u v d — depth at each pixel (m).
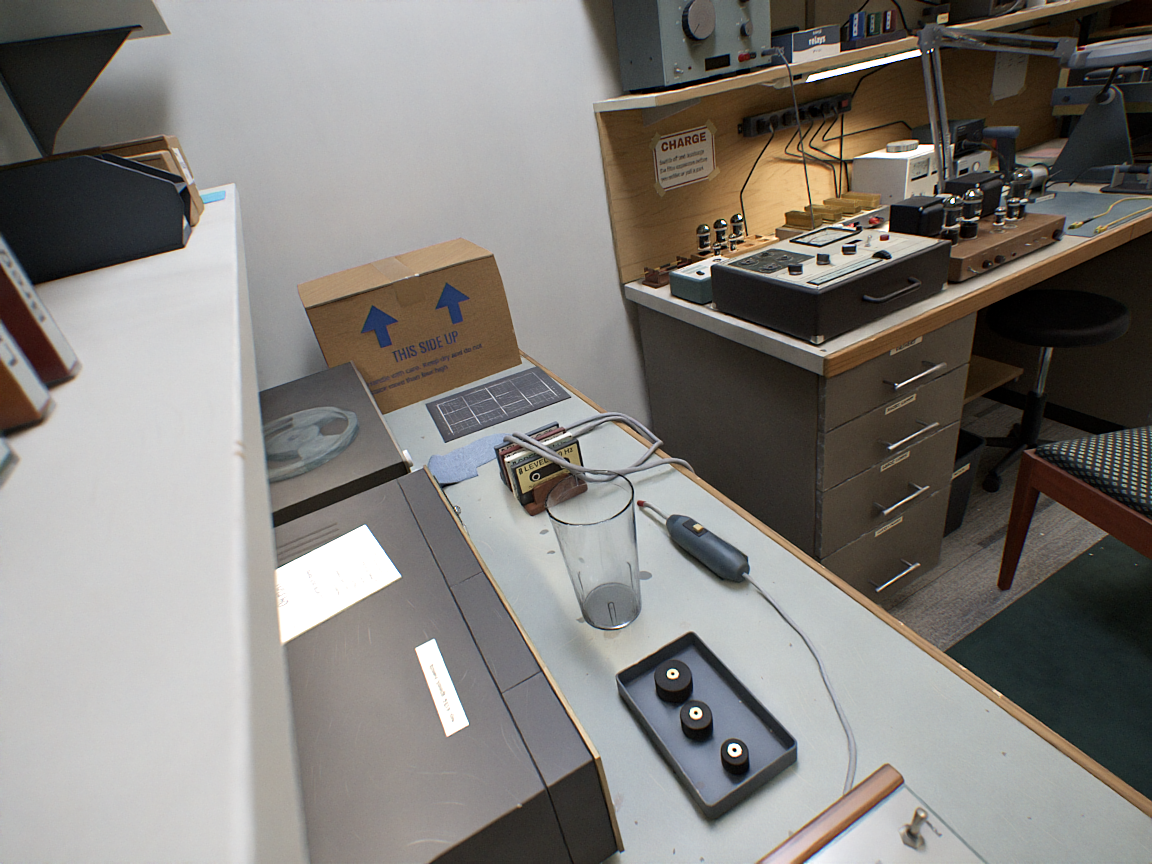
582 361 1.696
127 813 0.069
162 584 0.105
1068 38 1.401
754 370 1.299
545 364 1.646
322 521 0.675
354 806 0.389
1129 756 1.220
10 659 0.095
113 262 0.460
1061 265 1.301
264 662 0.095
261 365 1.325
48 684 0.089
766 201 1.748
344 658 0.497
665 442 1.798
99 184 0.440
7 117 0.925
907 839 0.298
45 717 0.084
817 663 0.562
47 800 0.073
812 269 1.166
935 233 1.332
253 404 0.199
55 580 0.112
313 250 1.289
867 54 1.421
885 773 0.328
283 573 0.603
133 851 0.065
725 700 0.544
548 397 1.124
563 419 1.047
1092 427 2.086
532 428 1.038
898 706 0.514
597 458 0.923
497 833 0.371
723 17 1.252
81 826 0.069
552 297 1.582
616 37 1.341
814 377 1.146
